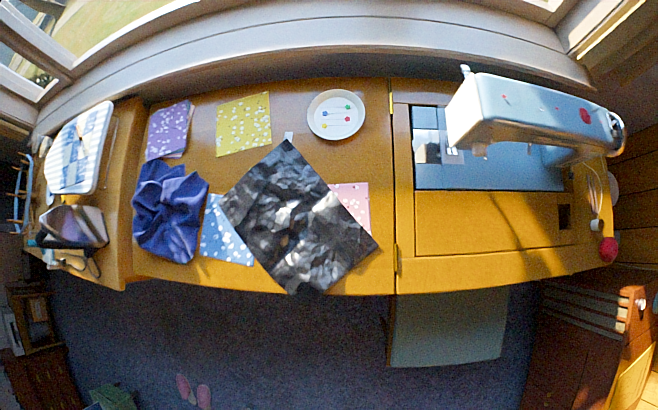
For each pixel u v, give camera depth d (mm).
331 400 1104
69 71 355
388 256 447
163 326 1124
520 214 459
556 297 904
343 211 439
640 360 422
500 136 313
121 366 1057
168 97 614
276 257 439
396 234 453
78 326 1064
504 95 274
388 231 452
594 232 457
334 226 437
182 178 435
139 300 1136
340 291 439
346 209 440
